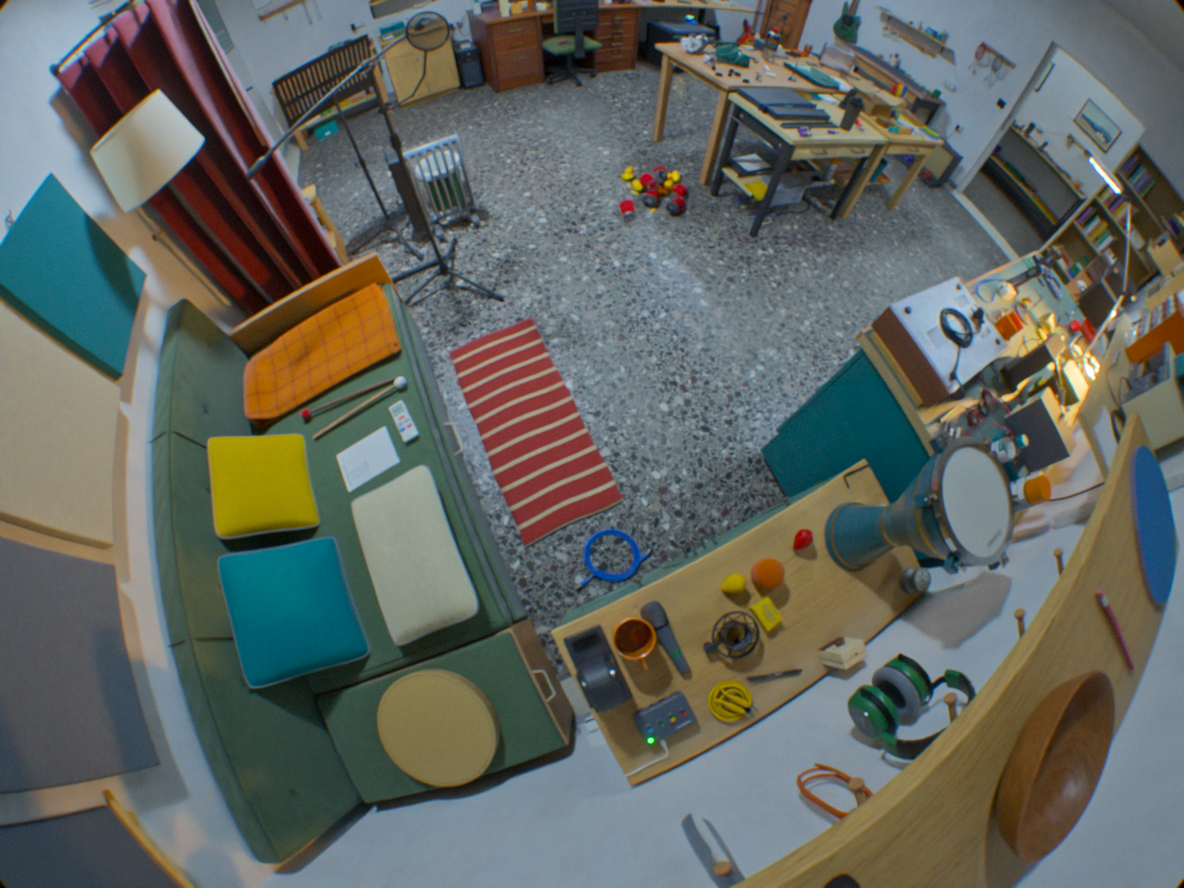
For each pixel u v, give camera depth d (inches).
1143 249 41.48
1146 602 6.42
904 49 86.26
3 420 10.82
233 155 37.80
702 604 32.92
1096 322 41.46
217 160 39.14
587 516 64.71
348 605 42.67
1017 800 3.97
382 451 50.80
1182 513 7.88
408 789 36.02
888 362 34.55
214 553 35.01
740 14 125.42
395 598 40.71
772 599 32.96
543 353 74.41
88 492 20.76
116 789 10.49
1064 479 27.41
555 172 94.42
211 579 32.84
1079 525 19.30
